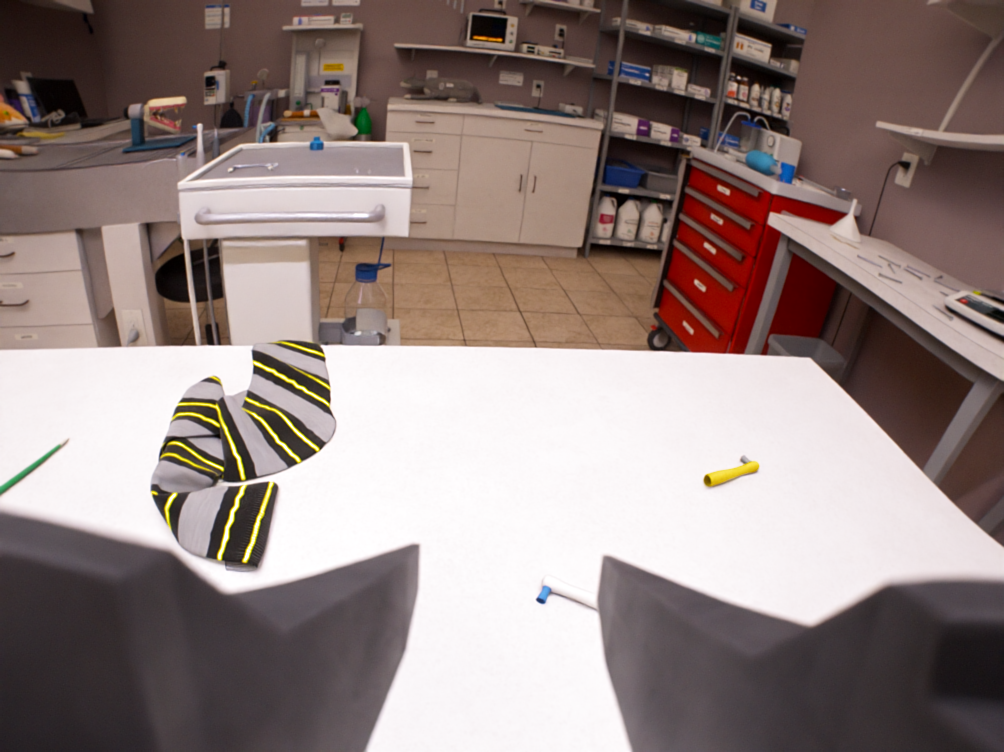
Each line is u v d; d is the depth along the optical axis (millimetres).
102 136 2097
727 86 3054
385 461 457
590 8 2867
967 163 1271
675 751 60
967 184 1274
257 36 2847
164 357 553
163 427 455
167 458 385
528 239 3378
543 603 350
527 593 359
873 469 511
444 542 390
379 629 78
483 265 3261
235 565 343
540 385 583
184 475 381
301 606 60
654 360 659
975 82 1250
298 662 53
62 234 1208
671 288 2296
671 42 2901
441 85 3088
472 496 434
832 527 431
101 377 507
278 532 377
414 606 101
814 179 1966
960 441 896
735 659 52
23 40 2130
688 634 63
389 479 440
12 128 1241
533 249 3498
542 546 396
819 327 1939
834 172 1837
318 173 907
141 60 2758
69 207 1157
